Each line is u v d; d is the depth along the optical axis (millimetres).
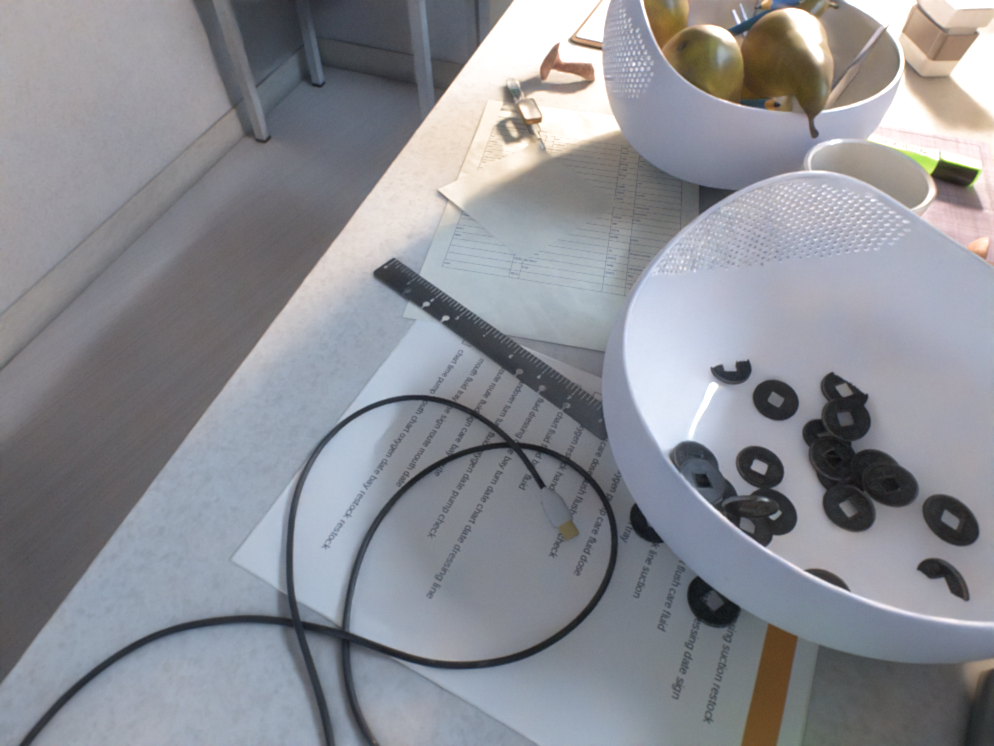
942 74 639
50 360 1389
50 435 1273
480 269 459
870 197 320
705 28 411
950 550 307
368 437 371
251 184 1783
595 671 295
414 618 309
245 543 331
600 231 486
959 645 211
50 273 1418
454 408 384
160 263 1582
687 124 421
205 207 1718
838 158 412
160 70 1568
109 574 320
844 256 358
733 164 431
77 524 1158
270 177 1804
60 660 295
